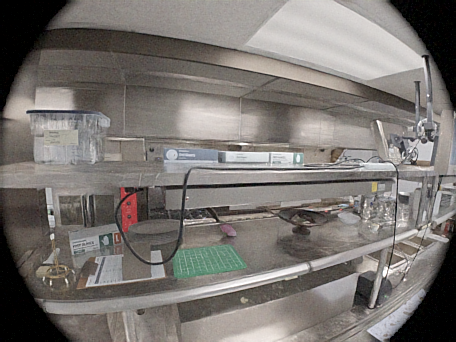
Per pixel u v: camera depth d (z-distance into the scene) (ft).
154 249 3.102
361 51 3.703
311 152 14.992
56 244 2.927
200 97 6.136
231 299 3.161
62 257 2.591
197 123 6.193
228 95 6.404
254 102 6.788
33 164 2.383
